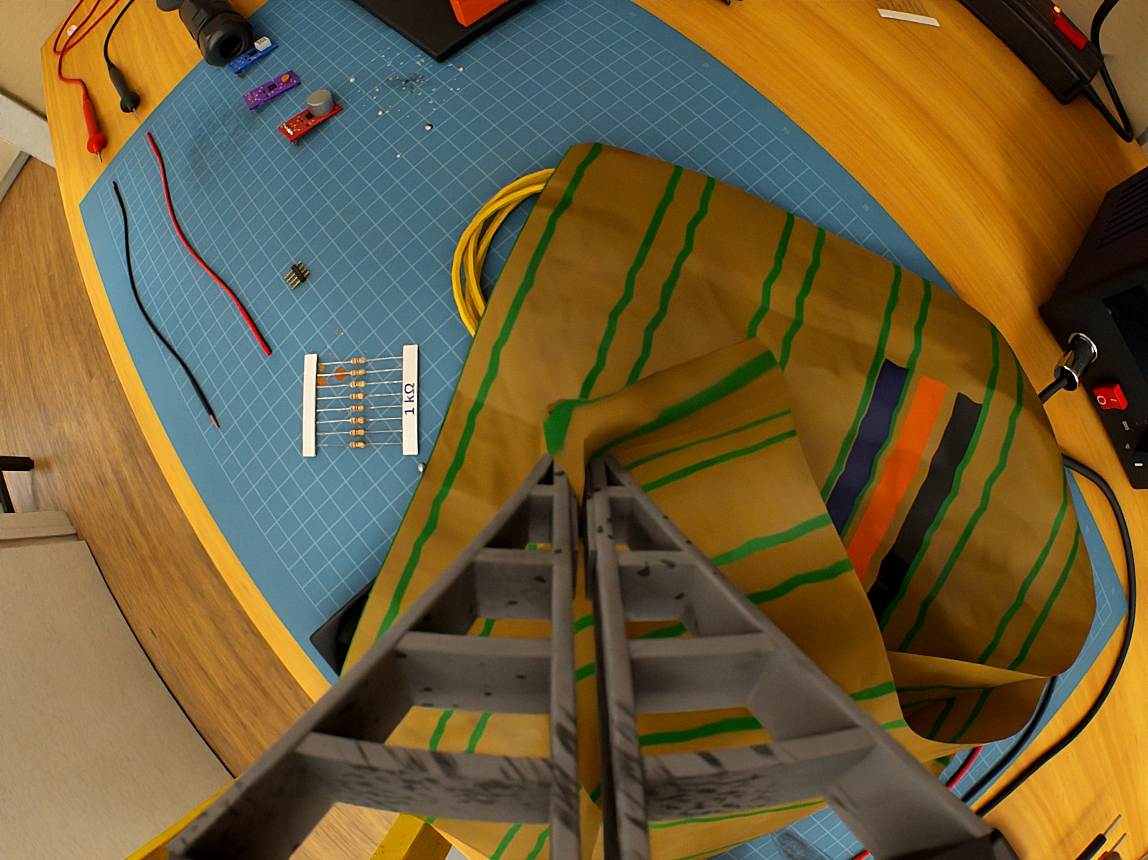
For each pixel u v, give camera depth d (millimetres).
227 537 224
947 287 200
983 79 206
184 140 247
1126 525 177
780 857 188
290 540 220
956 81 208
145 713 937
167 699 1035
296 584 218
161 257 241
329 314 226
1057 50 170
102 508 1125
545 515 86
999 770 175
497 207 211
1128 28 138
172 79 258
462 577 69
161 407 233
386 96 233
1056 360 193
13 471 1191
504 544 79
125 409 1135
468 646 58
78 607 956
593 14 226
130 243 245
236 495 224
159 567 1091
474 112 227
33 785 511
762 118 214
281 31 247
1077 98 198
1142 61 146
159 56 264
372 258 226
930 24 210
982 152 204
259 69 245
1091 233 179
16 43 274
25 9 250
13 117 339
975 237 202
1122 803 157
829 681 53
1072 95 183
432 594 64
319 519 219
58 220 1245
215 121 245
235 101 245
